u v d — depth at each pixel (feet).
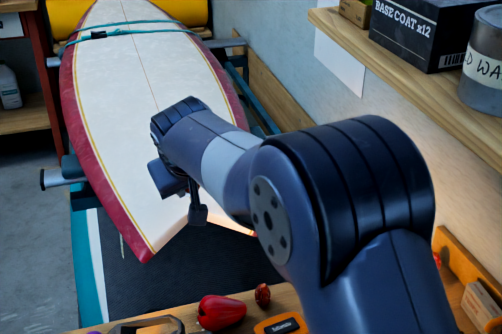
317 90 5.194
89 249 5.762
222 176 1.434
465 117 2.001
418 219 0.999
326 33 2.945
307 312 1.018
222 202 1.441
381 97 4.034
